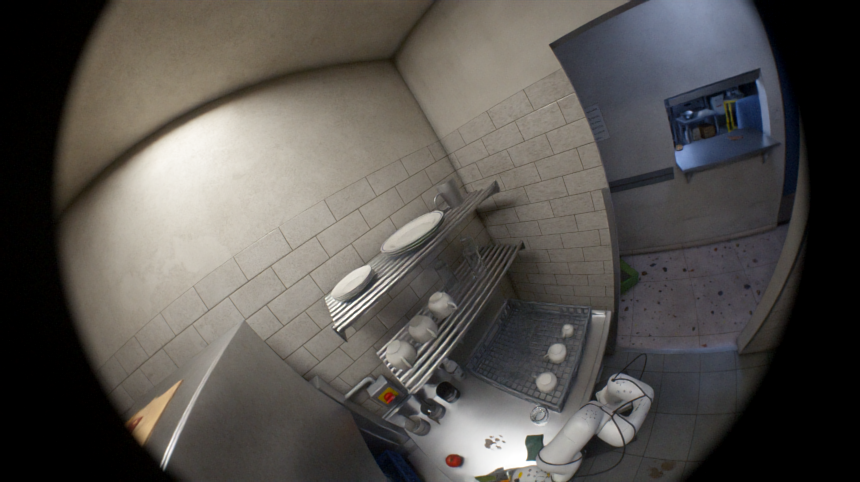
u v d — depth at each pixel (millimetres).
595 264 763
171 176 317
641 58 755
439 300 686
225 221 441
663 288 911
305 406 282
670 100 724
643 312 920
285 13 356
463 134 967
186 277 310
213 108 429
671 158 896
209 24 197
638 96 924
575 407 371
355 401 533
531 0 434
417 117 1027
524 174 848
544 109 644
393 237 736
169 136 308
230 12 219
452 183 783
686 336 469
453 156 1087
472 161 1016
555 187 768
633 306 1037
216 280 382
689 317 540
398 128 938
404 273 488
